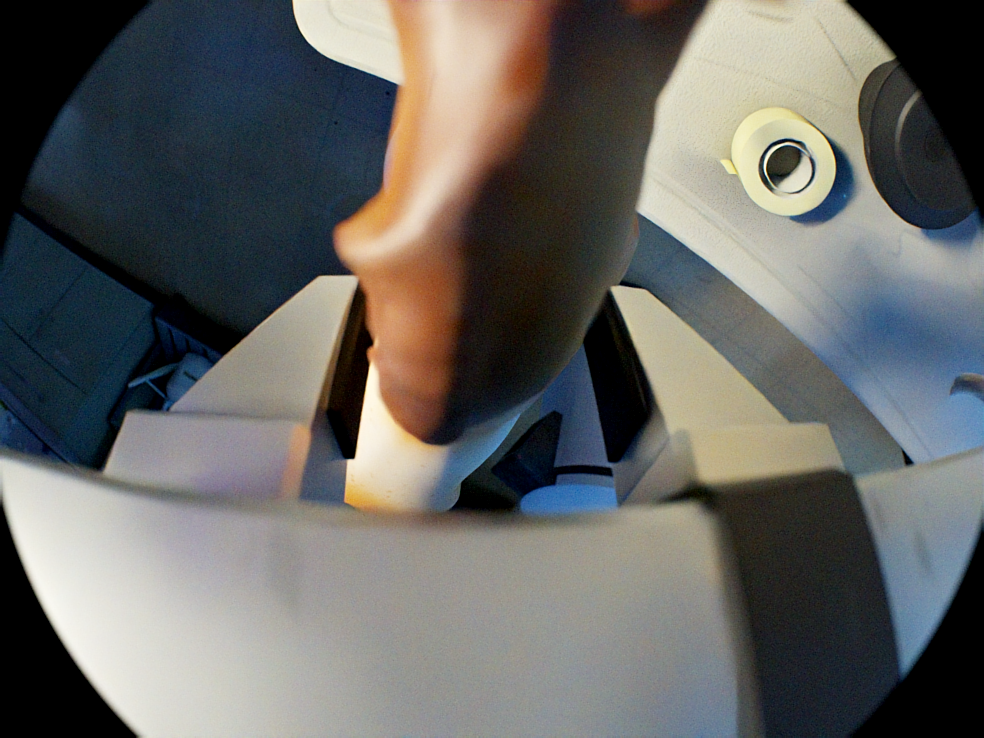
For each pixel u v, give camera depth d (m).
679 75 0.170
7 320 1.098
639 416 0.058
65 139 1.013
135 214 1.315
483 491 2.384
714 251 0.242
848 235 0.201
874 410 0.299
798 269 0.232
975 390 0.144
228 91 0.896
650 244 1.056
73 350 1.278
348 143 1.004
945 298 0.196
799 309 0.253
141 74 0.827
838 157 0.169
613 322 0.069
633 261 1.109
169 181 1.168
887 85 0.102
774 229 0.218
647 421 0.058
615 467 0.069
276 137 1.009
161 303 1.681
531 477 0.858
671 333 0.067
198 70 0.837
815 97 0.151
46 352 1.193
